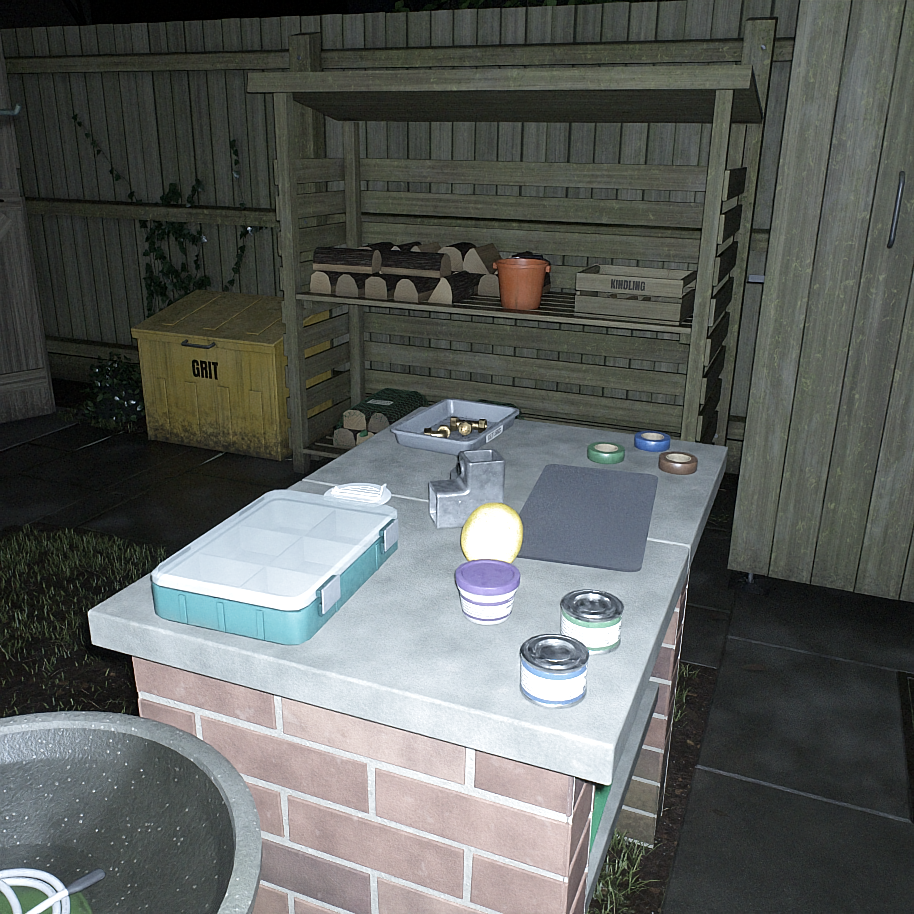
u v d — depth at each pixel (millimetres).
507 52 3485
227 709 992
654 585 1064
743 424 3584
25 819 889
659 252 3370
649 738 1653
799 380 2488
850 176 2285
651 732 1648
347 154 3675
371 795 953
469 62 3552
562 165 3407
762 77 3089
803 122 2288
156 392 3917
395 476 1397
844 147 2270
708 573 2849
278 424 3730
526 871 901
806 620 2574
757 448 2591
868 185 2276
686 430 2982
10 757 930
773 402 2533
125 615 980
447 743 885
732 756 1996
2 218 3927
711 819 1810
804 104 2274
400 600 1020
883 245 2305
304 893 1039
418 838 942
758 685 2260
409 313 4053
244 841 784
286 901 1058
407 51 3633
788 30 3143
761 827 1790
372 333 4157
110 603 1004
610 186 3363
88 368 4895
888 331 2363
